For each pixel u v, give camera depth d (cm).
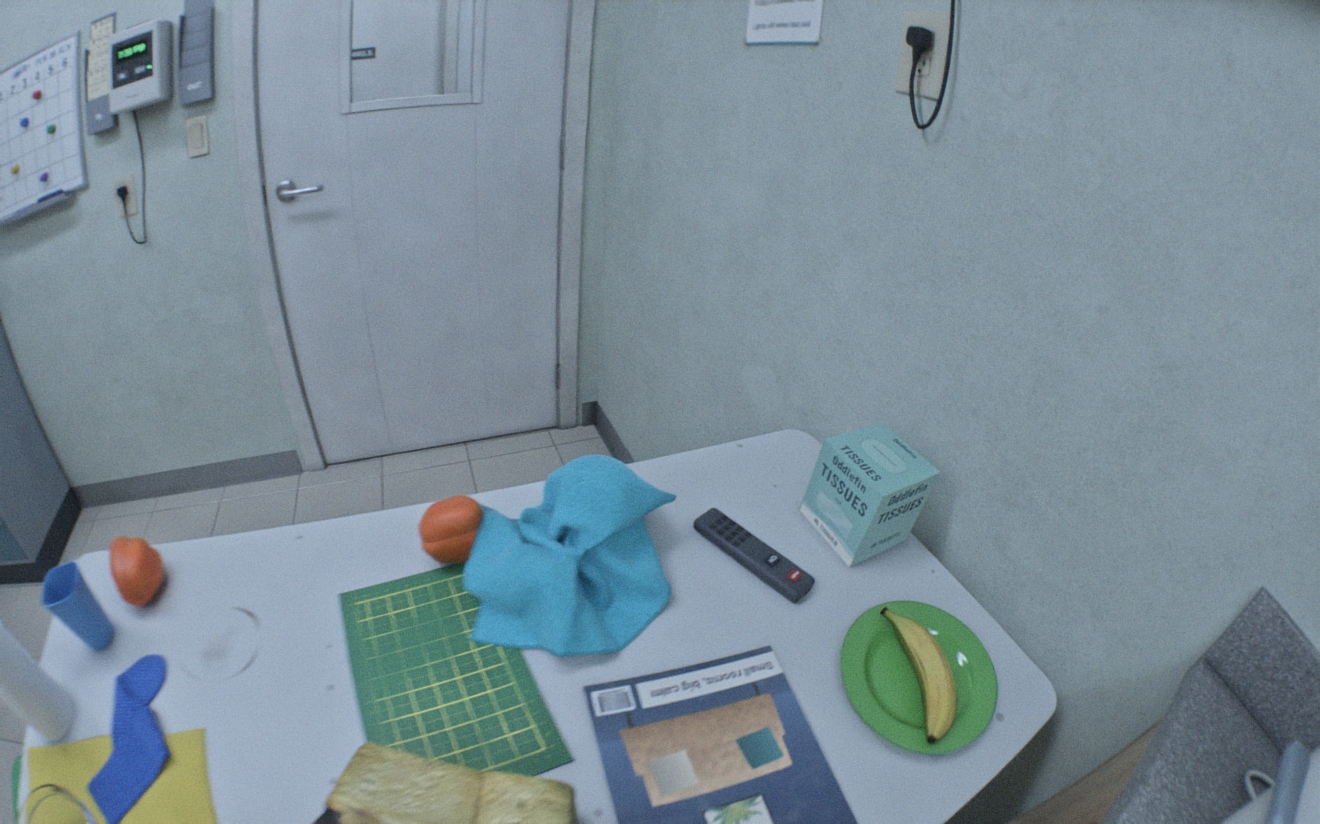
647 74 124.9
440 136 134.1
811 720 44.4
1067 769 42.5
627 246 155.9
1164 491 35.1
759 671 48.8
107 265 101.7
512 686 45.6
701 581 59.4
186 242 113.5
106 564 44.5
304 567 53.5
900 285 67.4
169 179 101.7
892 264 68.0
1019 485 53.3
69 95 68.4
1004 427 54.8
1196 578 30.6
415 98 124.7
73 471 120.5
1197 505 31.2
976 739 40.6
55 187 79.0
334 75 111.3
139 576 40.3
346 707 40.4
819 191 78.7
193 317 125.2
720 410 120.2
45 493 103.0
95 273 100.3
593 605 54.6
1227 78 19.4
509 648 49.2
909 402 69.3
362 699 41.3
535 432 204.0
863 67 63.3
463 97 130.2
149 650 37.7
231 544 53.7
